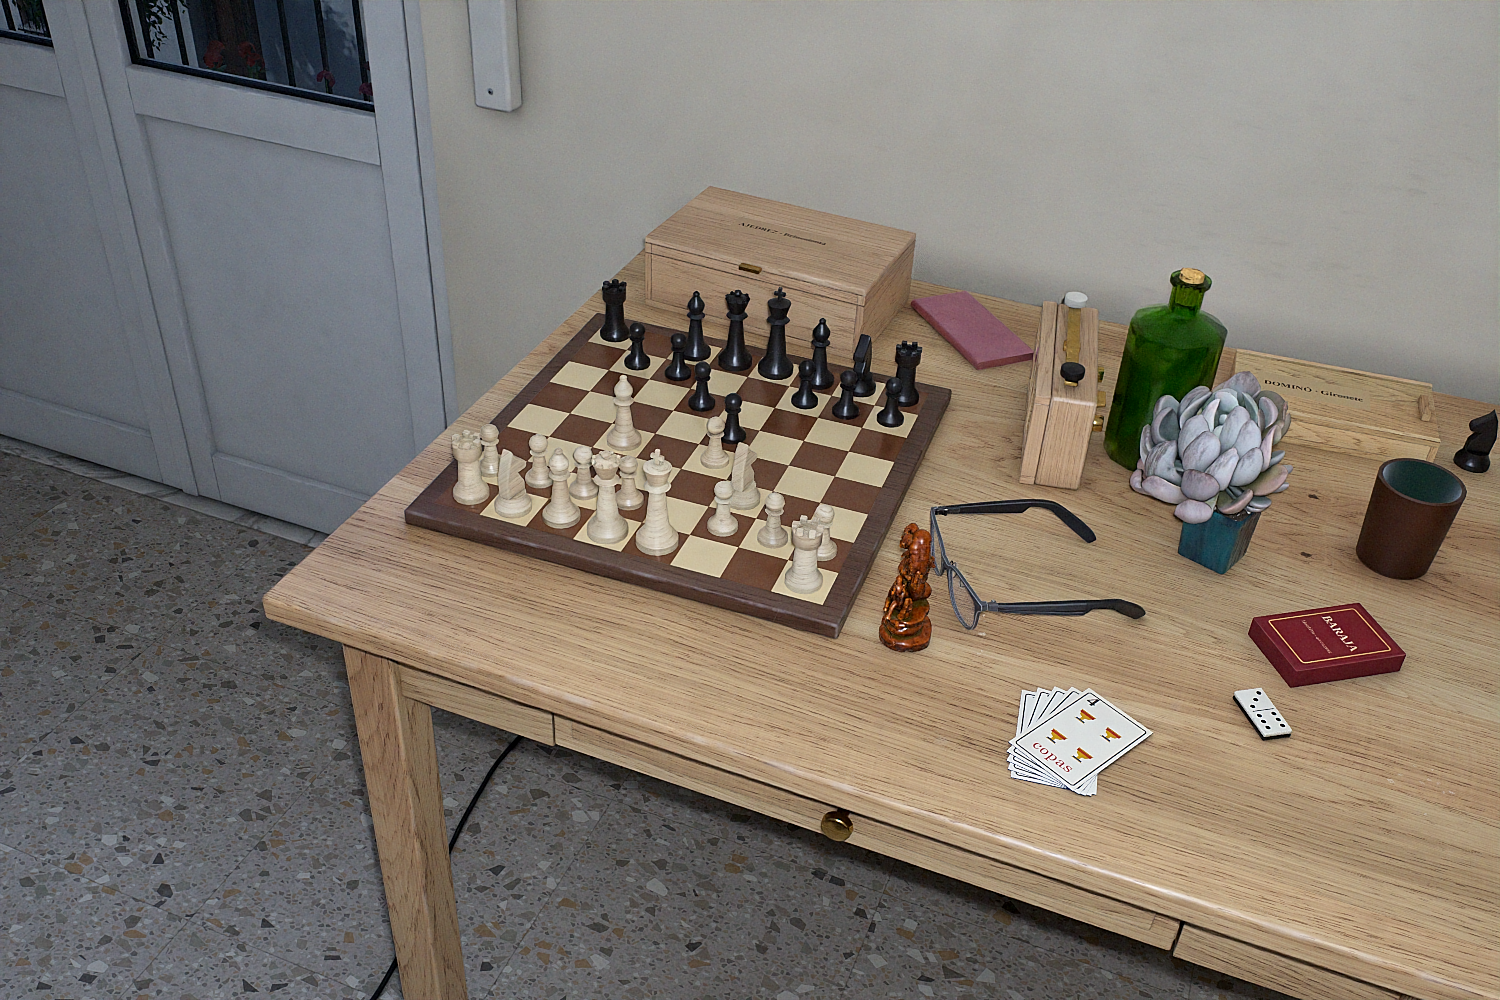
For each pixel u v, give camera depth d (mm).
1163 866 954
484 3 1663
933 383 1463
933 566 1098
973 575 1204
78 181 2195
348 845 1879
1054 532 1260
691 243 1517
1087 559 1229
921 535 1082
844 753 1027
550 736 1178
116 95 2048
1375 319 1500
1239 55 1409
